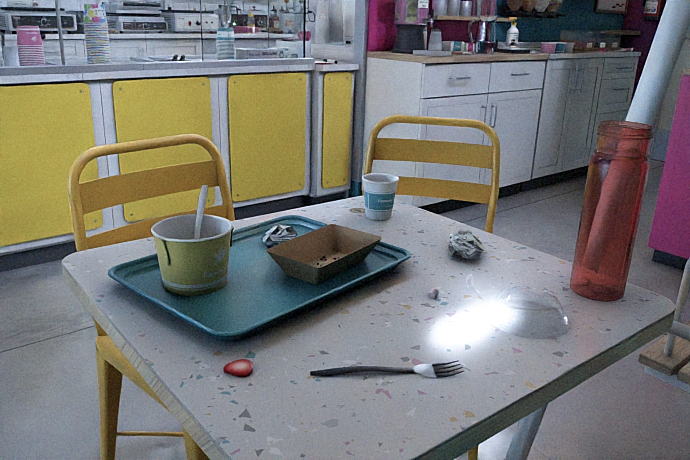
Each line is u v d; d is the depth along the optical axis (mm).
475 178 3613
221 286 790
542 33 4390
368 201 1078
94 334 2160
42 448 1593
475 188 1723
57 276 2613
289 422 543
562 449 1652
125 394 1831
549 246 3135
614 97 4443
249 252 912
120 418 1722
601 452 1644
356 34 3397
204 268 758
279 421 544
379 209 1075
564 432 1721
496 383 611
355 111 3528
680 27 903
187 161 3002
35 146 2538
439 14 3497
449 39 3761
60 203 2667
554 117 4006
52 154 2590
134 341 667
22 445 1601
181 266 751
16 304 2357
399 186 1775
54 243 2729
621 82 4435
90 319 2263
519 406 590
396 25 3286
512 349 674
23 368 1943
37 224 2629
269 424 540
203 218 827
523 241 3195
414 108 3197
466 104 3372
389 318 735
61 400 1792
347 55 3506
